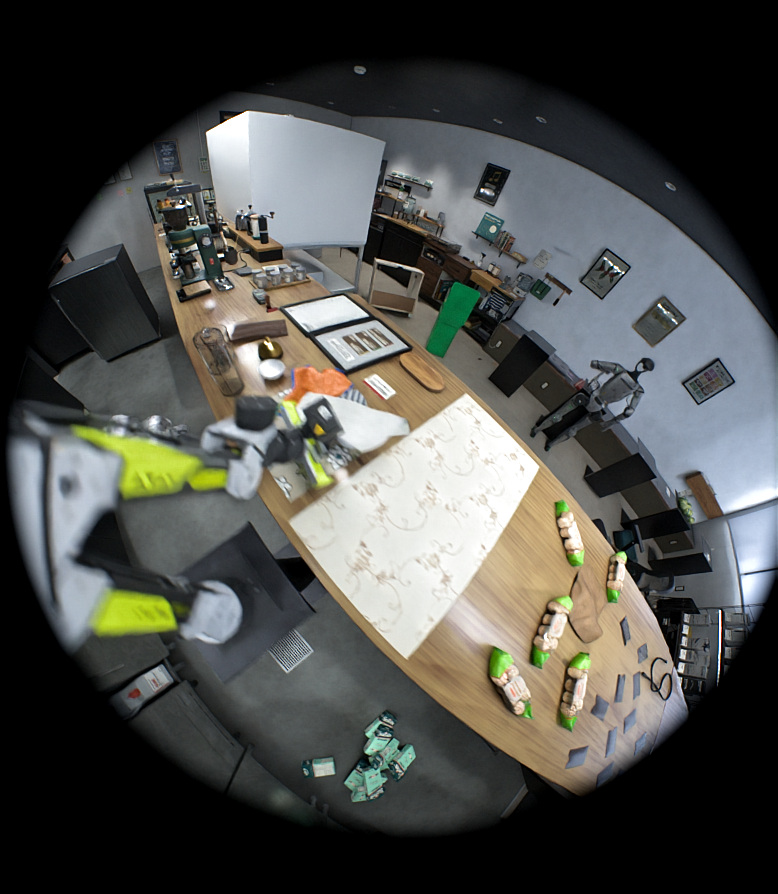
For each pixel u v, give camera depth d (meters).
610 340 1.952
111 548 0.662
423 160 1.993
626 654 0.422
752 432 1.054
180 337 1.598
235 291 0.800
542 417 2.467
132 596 0.087
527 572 0.495
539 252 1.969
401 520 0.479
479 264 2.463
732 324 0.919
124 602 0.080
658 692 0.354
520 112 0.779
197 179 1.565
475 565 0.471
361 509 0.467
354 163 1.158
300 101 1.372
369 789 0.487
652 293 1.385
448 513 0.518
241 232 1.003
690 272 1.018
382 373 0.694
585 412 1.856
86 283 0.716
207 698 0.610
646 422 2.026
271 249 0.955
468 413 0.712
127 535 0.834
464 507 0.538
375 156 1.177
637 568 1.002
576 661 0.379
